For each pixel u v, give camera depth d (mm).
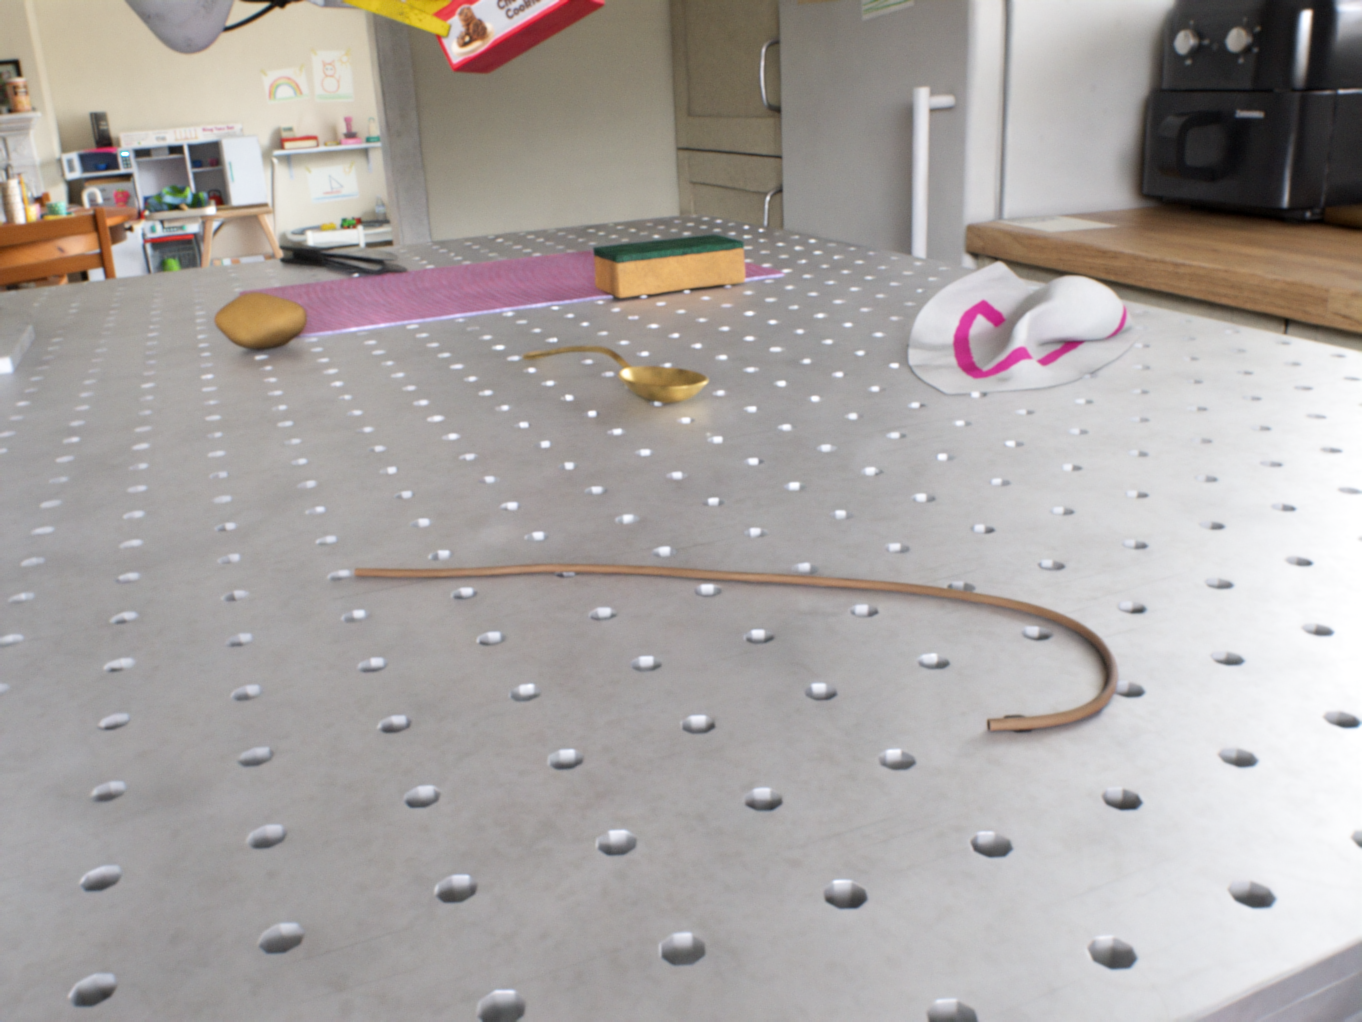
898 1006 280
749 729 404
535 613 503
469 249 1676
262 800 378
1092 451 667
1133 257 1287
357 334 1119
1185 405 746
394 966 302
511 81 2472
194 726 426
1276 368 823
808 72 1931
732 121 2327
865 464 667
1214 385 788
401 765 394
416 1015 286
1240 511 568
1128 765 370
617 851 356
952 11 1528
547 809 366
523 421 792
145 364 1050
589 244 1650
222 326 1059
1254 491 593
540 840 351
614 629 484
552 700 431
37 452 792
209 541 608
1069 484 618
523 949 306
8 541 626
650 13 2527
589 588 525
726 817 357
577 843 349
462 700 434
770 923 311
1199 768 365
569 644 473
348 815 368
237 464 736
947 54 1557
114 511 663
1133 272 1292
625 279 1200
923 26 1597
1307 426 692
